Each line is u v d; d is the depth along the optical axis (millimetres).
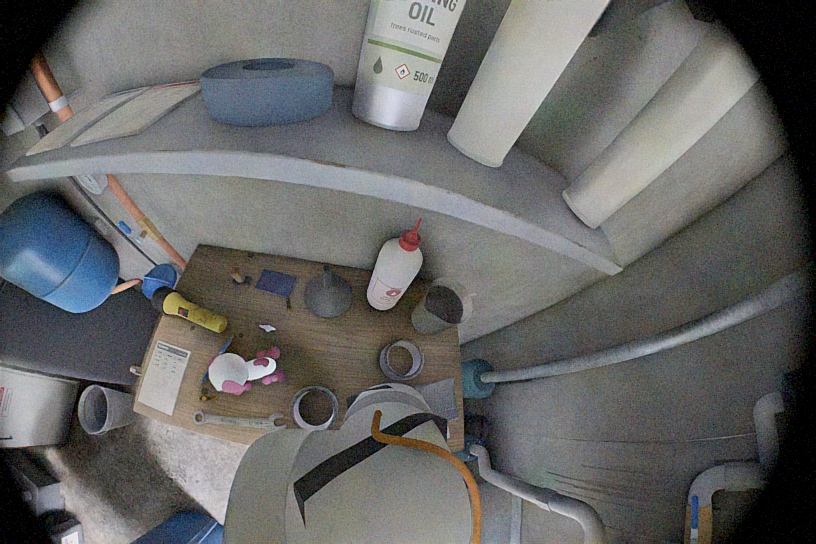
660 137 88
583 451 463
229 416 323
